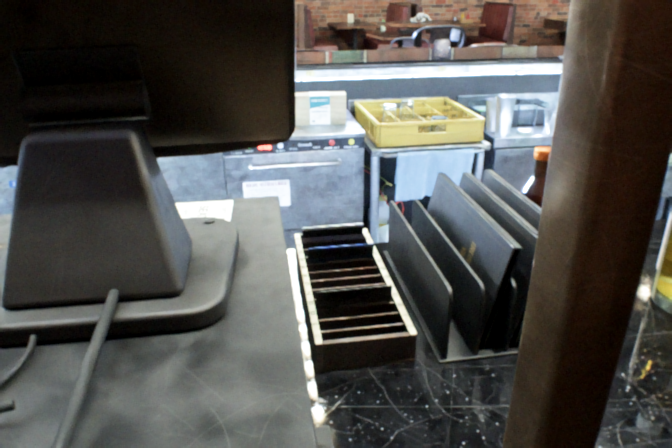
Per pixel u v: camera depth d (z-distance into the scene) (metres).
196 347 0.411
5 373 0.383
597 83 0.229
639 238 0.257
